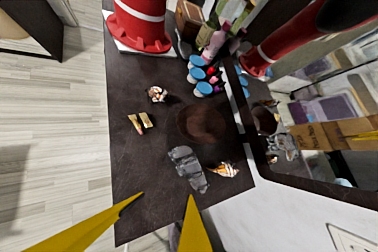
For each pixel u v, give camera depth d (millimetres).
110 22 312
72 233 52
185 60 411
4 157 668
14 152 689
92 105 924
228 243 615
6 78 766
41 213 665
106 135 905
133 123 270
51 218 675
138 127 269
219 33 345
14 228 614
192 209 74
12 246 596
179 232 748
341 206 221
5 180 647
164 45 369
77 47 1003
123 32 307
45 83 842
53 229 666
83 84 941
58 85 871
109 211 71
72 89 900
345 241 216
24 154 703
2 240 590
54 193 707
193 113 353
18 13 620
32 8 712
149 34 312
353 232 212
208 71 436
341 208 222
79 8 1112
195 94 388
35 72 837
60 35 945
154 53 352
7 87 756
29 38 803
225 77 481
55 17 912
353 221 210
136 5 247
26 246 613
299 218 290
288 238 321
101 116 928
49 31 829
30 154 713
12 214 624
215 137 335
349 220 214
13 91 762
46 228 657
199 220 62
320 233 255
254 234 436
